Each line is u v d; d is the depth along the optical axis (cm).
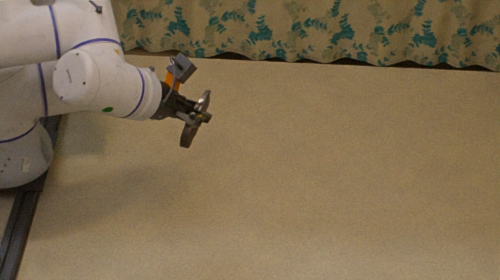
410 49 274.4
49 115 225.7
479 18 266.5
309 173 242.5
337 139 251.8
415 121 257.6
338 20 267.7
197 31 269.9
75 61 188.5
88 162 243.4
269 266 220.7
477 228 230.6
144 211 231.9
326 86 267.1
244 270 219.7
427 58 273.6
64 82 189.4
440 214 233.6
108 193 235.9
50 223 228.4
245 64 273.1
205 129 253.3
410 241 227.2
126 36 273.3
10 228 221.3
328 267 220.9
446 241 227.4
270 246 225.0
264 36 270.7
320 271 220.0
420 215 233.2
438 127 256.1
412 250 225.2
